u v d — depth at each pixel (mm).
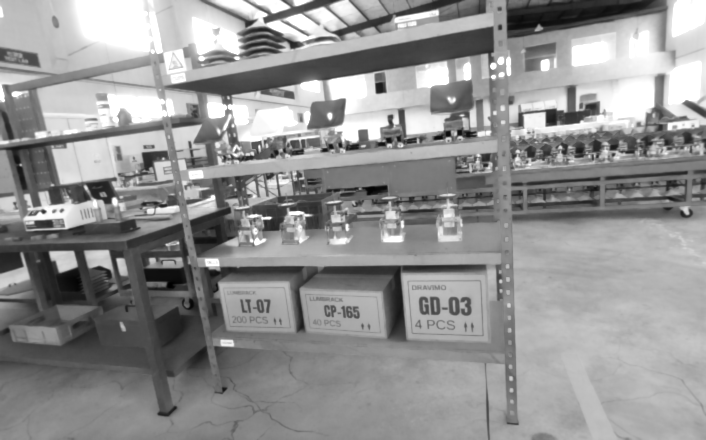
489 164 4611
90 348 2200
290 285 1785
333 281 1826
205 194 6004
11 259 2722
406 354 1604
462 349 1549
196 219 2017
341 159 1503
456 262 1462
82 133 2173
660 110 7323
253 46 1682
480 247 1493
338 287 1743
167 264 3334
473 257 1440
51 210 2084
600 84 28439
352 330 1738
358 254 1582
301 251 1718
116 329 2168
